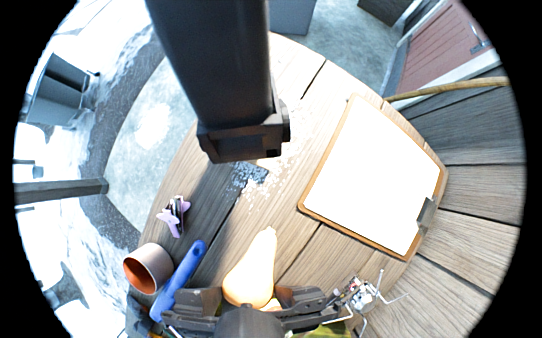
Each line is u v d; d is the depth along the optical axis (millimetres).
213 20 52
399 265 289
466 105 266
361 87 286
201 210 287
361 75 1082
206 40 61
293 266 288
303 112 286
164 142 1083
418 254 300
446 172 288
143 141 1082
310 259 288
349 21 1077
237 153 150
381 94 1080
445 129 369
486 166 169
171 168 286
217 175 287
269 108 114
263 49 72
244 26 58
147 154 1084
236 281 191
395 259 289
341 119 283
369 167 281
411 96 419
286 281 288
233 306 289
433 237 280
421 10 622
